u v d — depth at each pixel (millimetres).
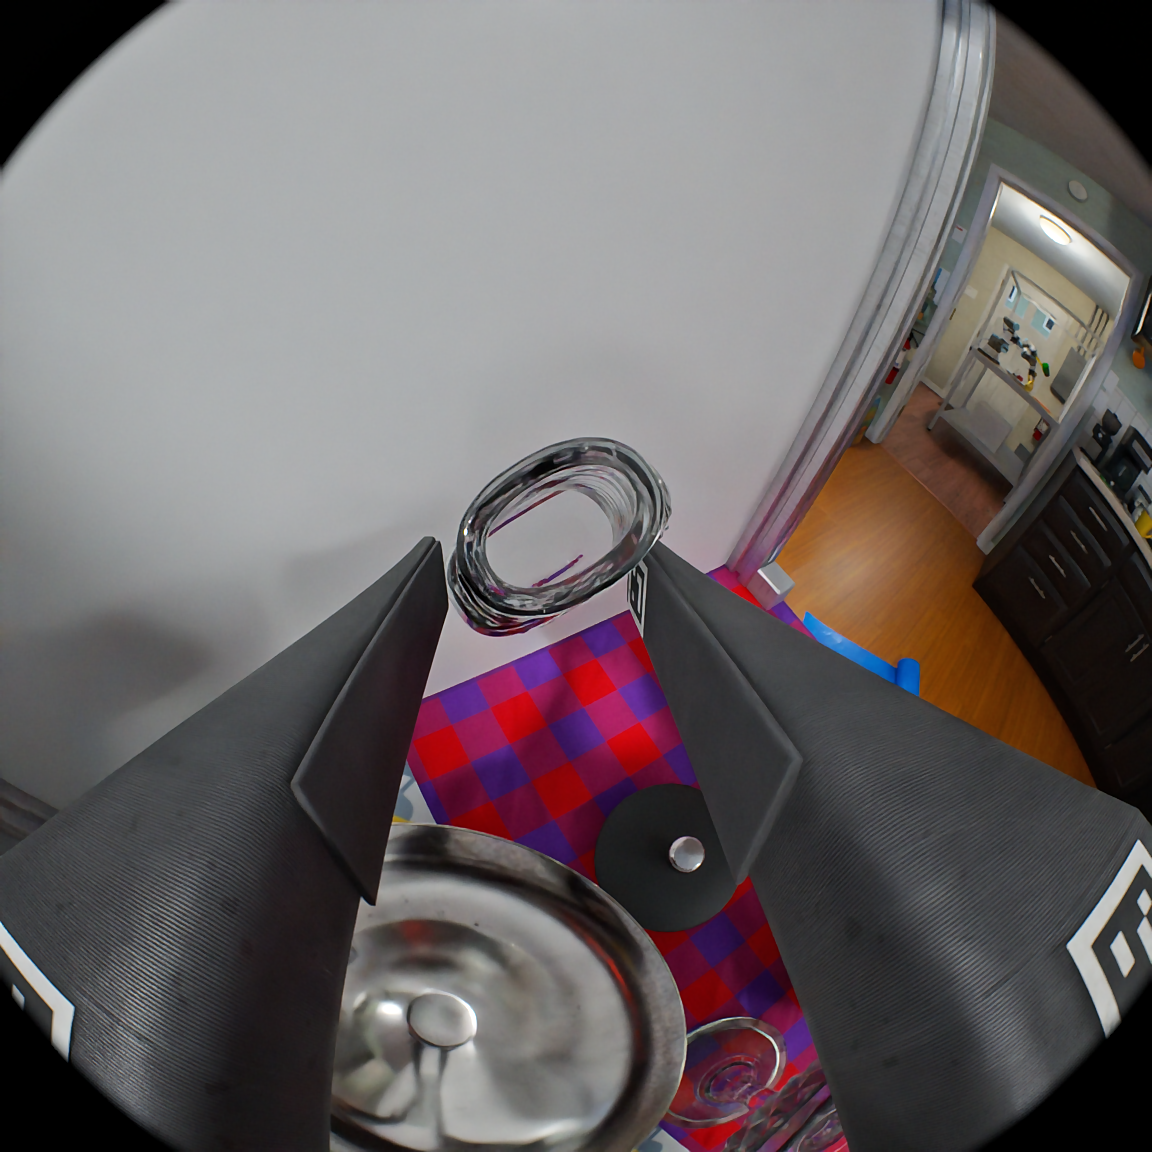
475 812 242
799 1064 136
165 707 148
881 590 1492
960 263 1347
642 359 167
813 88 80
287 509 130
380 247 87
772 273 160
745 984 184
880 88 77
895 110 89
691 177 108
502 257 107
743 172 111
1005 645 1439
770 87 79
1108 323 1503
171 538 106
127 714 133
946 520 1985
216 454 100
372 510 152
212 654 149
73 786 124
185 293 63
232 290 72
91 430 65
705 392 203
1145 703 675
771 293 170
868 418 2111
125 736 139
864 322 210
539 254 112
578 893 113
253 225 63
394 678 58
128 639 114
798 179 120
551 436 175
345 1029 77
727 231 132
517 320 127
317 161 59
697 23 53
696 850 212
